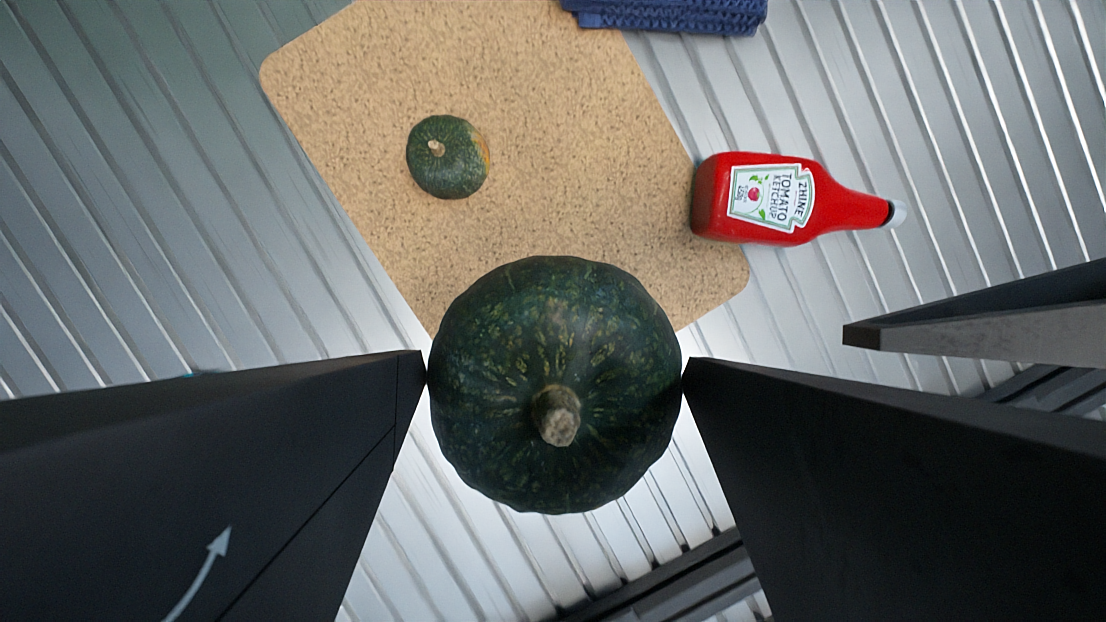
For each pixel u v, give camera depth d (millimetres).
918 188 369
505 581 389
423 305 346
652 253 355
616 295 81
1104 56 369
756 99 354
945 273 380
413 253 342
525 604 380
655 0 325
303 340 345
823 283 371
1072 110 373
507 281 83
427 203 339
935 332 71
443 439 82
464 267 346
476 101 334
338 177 333
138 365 339
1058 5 362
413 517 365
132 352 339
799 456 54
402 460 360
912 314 83
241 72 323
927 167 368
